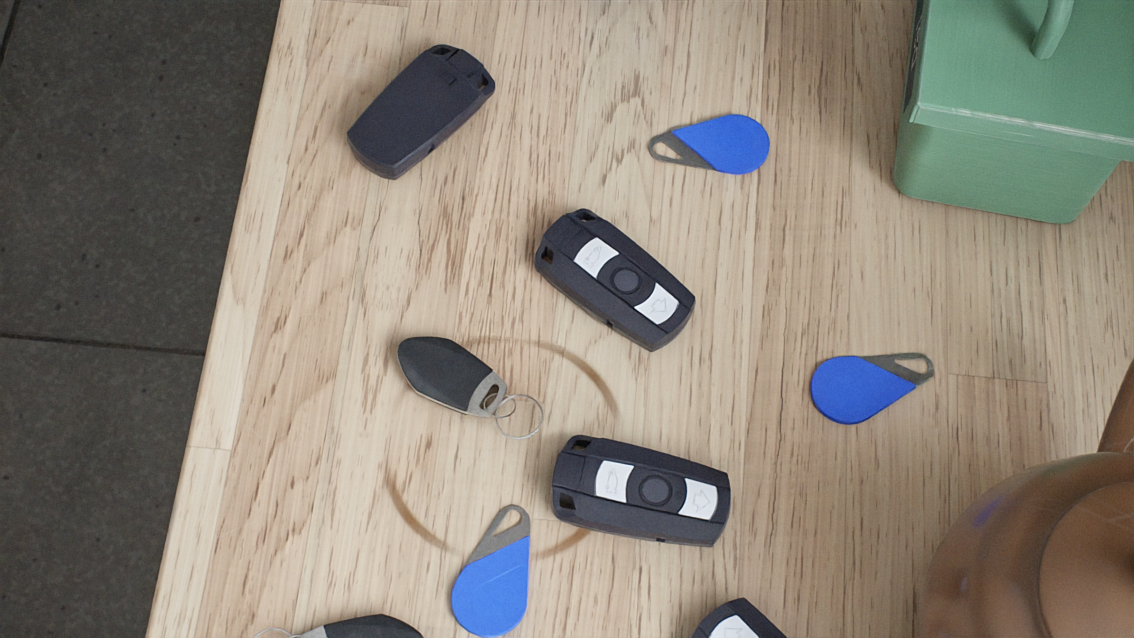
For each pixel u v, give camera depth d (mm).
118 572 1576
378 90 750
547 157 735
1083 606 518
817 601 645
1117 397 632
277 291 703
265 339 692
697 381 687
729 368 690
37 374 1668
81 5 1876
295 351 690
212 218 1753
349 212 721
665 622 640
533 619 640
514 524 657
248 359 688
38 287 1713
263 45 1855
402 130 724
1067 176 680
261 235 715
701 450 673
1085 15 667
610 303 688
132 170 1778
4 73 1833
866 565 652
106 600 1564
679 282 695
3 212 1752
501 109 746
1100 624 514
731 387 686
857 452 674
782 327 699
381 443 672
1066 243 719
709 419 679
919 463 672
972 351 695
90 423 1645
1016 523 549
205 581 645
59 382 1665
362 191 726
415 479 665
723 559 652
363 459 669
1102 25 664
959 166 690
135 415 1650
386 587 645
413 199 724
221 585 644
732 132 739
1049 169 677
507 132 741
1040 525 544
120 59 1843
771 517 660
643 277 693
